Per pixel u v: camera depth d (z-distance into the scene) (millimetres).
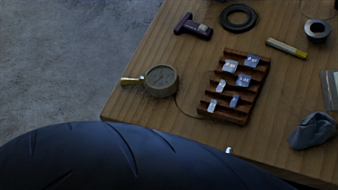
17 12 2621
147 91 1212
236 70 1213
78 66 2423
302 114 1151
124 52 2444
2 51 2501
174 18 1317
